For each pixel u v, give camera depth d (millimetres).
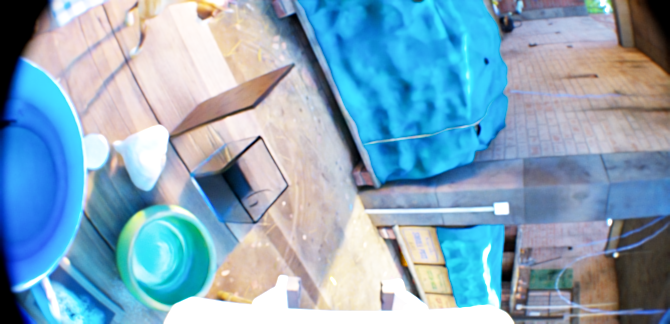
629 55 2376
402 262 2764
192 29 363
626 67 2192
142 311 291
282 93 1639
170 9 328
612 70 2263
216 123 406
